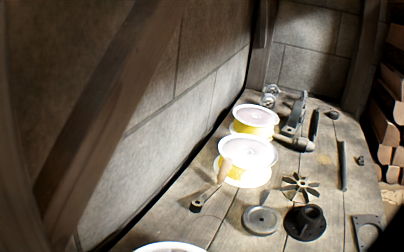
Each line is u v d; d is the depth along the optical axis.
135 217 0.422
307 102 0.967
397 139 0.590
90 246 0.304
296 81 1.098
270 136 0.700
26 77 0.188
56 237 0.143
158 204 0.443
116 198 0.347
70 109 0.239
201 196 0.448
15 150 0.087
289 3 1.065
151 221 0.397
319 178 0.497
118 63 0.186
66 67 0.226
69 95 0.235
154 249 0.288
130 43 0.193
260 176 0.503
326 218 0.362
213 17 0.559
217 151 0.636
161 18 0.218
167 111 0.442
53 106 0.219
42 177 0.150
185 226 0.388
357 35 0.855
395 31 0.712
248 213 0.389
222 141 0.592
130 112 0.203
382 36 0.840
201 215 0.417
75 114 0.172
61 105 0.228
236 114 0.740
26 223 0.092
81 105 0.175
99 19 0.253
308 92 1.073
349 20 0.924
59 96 0.224
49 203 0.138
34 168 0.205
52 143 0.223
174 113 0.472
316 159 0.578
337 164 0.541
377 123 0.732
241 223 0.375
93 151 0.170
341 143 0.631
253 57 1.067
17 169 0.088
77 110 0.173
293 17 1.065
